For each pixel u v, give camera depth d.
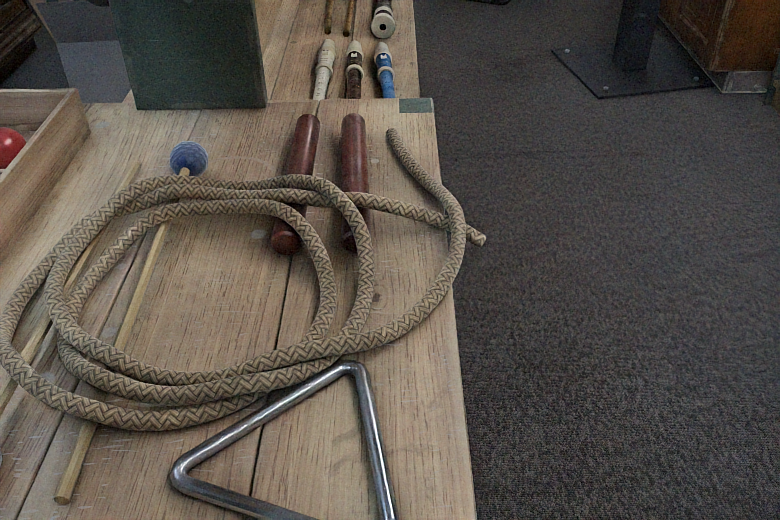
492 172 2.244
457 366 0.466
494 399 1.523
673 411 1.489
